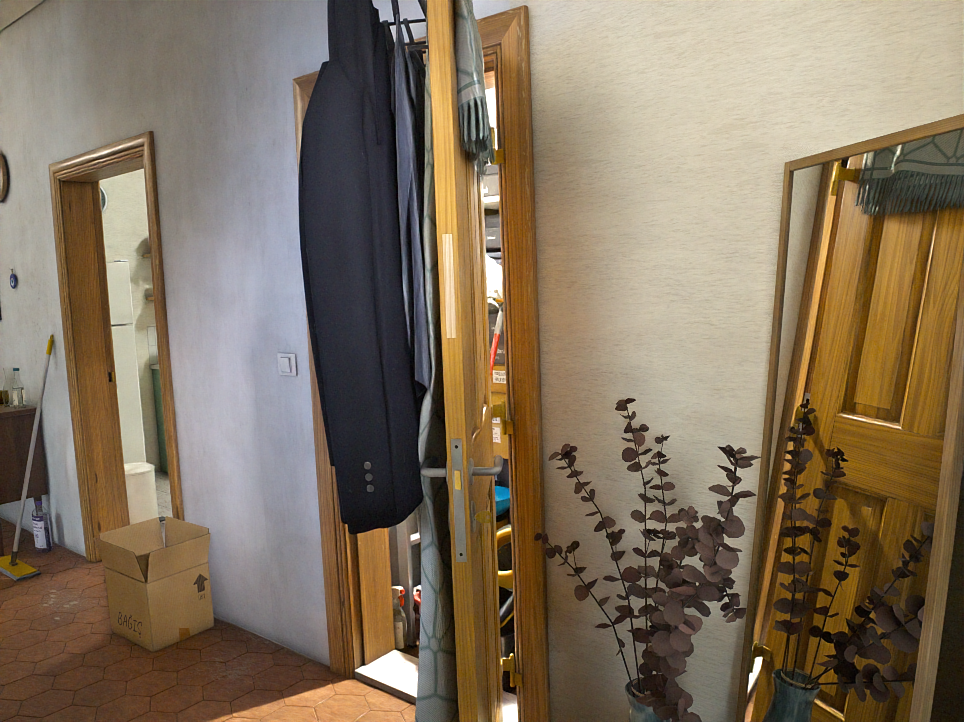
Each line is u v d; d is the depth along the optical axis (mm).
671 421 1872
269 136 2734
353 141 1375
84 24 3528
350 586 2731
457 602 1452
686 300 1814
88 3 3485
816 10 1560
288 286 2756
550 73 1978
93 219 3985
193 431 3279
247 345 2956
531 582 2175
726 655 1845
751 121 1671
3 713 2565
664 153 1807
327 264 1394
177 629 3084
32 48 3914
